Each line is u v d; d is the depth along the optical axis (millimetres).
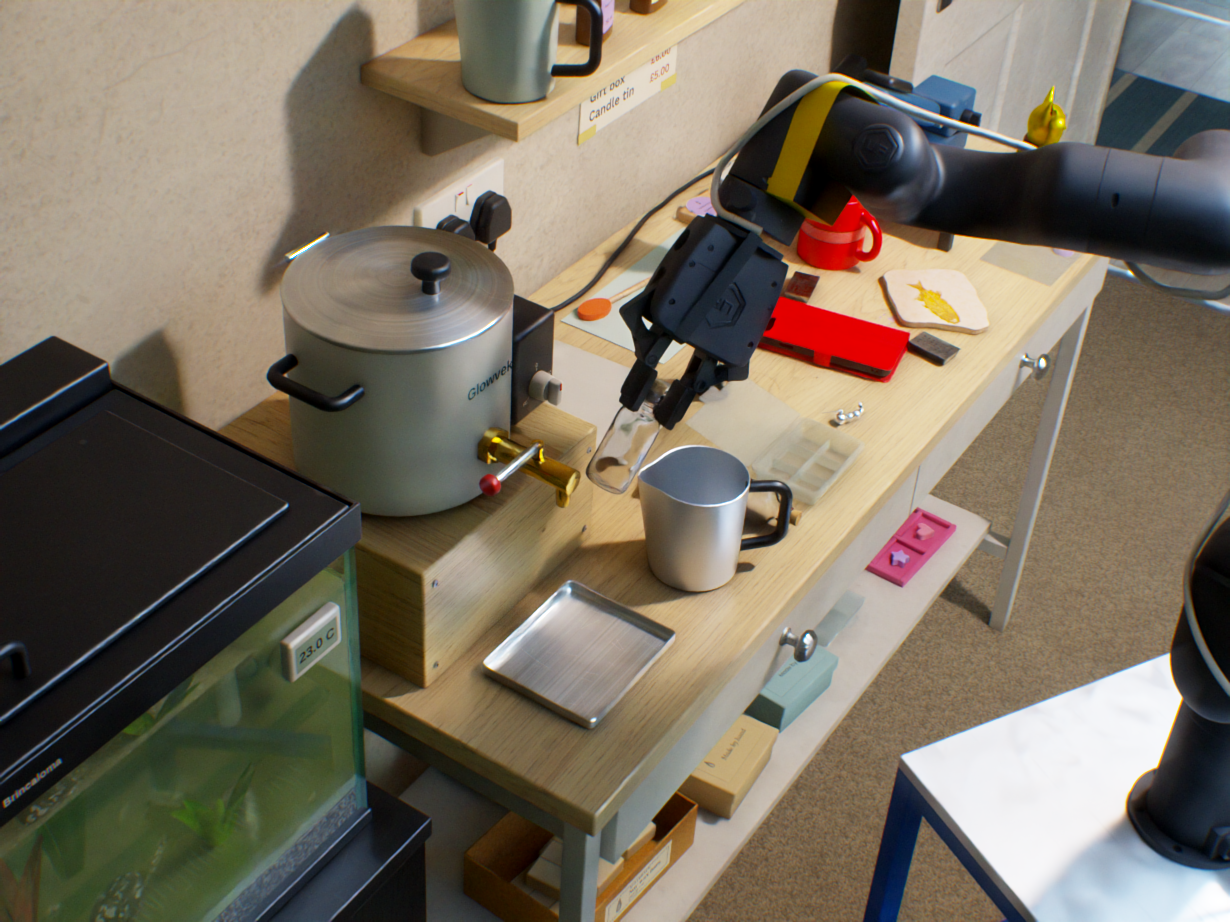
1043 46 2943
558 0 1540
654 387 1462
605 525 1707
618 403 1838
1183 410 3286
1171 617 2820
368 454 1438
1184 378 3372
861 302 2059
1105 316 3533
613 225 2183
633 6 1752
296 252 1476
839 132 1392
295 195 1617
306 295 1419
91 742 1079
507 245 1980
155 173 1448
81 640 1108
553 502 1592
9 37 1265
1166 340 3476
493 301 1432
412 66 1627
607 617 1600
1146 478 3111
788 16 2389
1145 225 1333
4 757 1037
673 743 1512
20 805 1043
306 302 1412
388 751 2205
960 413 1921
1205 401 3314
